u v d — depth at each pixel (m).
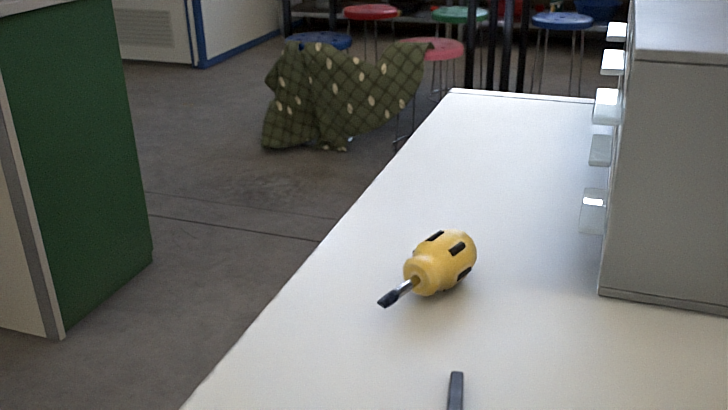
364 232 0.472
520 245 0.451
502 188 0.534
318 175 2.822
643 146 0.353
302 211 2.520
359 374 0.337
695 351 0.349
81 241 1.874
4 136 1.582
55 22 1.686
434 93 3.852
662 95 0.340
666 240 0.369
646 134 0.350
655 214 0.365
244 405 0.319
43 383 1.680
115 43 1.899
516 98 0.746
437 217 0.490
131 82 4.175
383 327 0.372
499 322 0.374
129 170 2.027
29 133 1.654
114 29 1.888
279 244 2.297
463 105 0.727
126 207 2.037
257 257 2.220
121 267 2.051
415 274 0.386
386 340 0.362
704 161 0.346
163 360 1.753
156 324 1.895
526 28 3.381
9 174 1.628
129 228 2.063
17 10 1.556
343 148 3.043
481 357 0.348
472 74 3.001
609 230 0.378
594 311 0.382
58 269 1.805
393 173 0.564
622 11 4.899
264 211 2.526
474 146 0.617
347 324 0.375
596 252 0.441
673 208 0.361
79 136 1.814
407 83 2.797
